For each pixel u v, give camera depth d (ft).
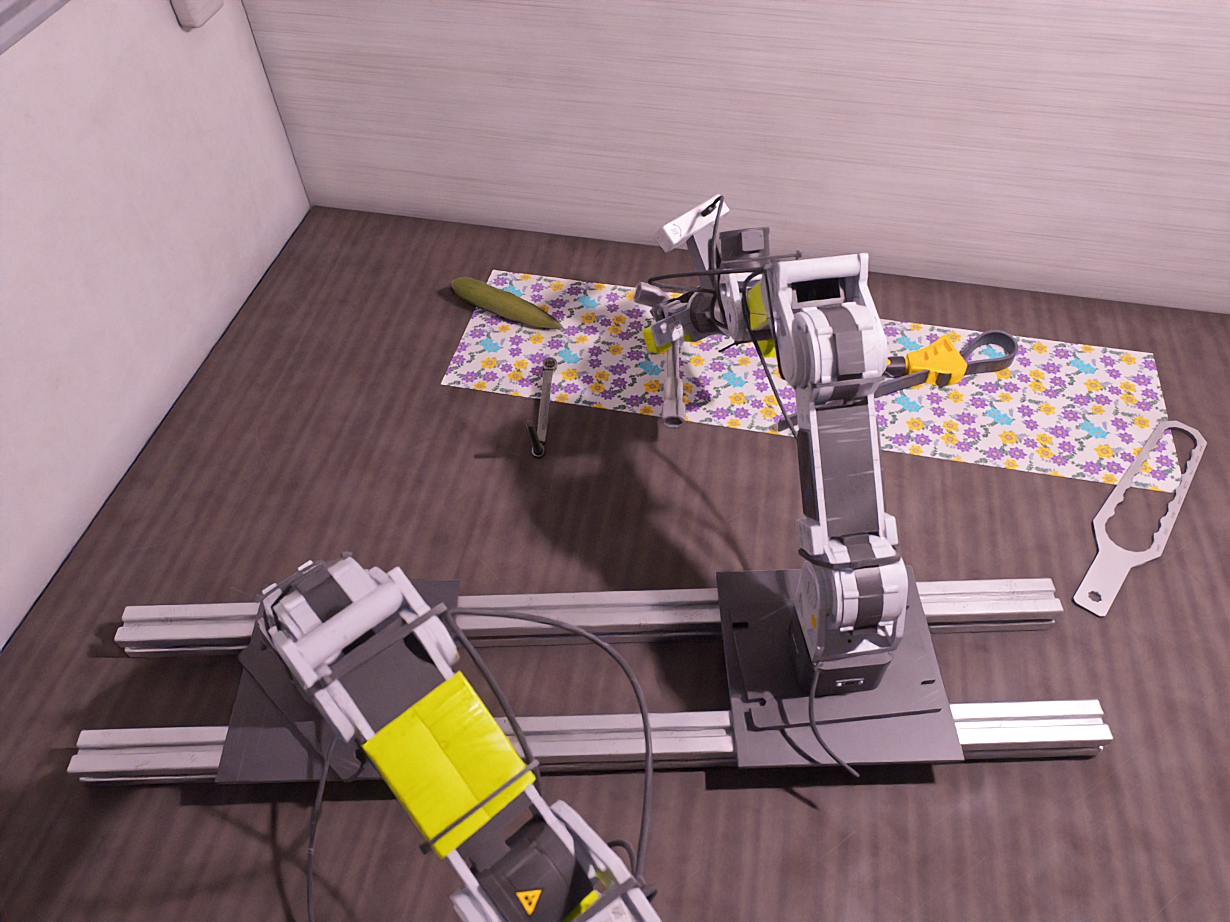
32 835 2.714
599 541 3.341
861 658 2.624
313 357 3.993
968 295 4.157
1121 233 3.852
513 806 1.674
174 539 3.389
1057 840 2.641
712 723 2.753
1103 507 3.366
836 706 2.728
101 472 3.500
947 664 3.000
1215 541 3.282
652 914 1.603
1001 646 3.037
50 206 3.059
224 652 3.061
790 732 2.710
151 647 3.045
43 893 2.610
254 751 2.709
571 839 1.661
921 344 3.957
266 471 3.587
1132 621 3.086
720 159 3.994
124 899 2.595
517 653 3.060
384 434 3.697
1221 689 2.924
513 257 4.405
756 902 2.554
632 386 3.834
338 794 2.772
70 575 3.298
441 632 1.703
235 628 2.996
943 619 2.993
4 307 2.938
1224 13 3.130
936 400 3.746
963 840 2.647
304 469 3.590
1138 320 4.027
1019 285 4.164
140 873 2.639
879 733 2.702
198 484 3.553
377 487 3.524
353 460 3.613
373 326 4.113
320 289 4.285
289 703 2.772
